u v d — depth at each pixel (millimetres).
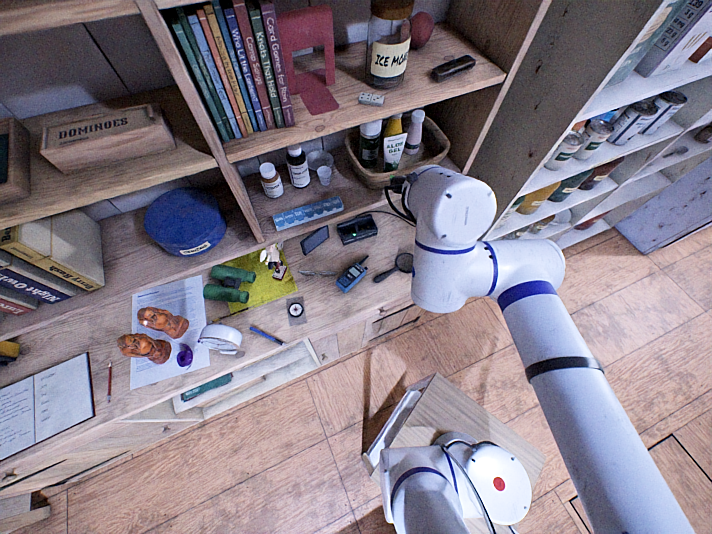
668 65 737
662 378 1695
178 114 559
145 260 727
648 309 1883
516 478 725
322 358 1390
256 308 1029
